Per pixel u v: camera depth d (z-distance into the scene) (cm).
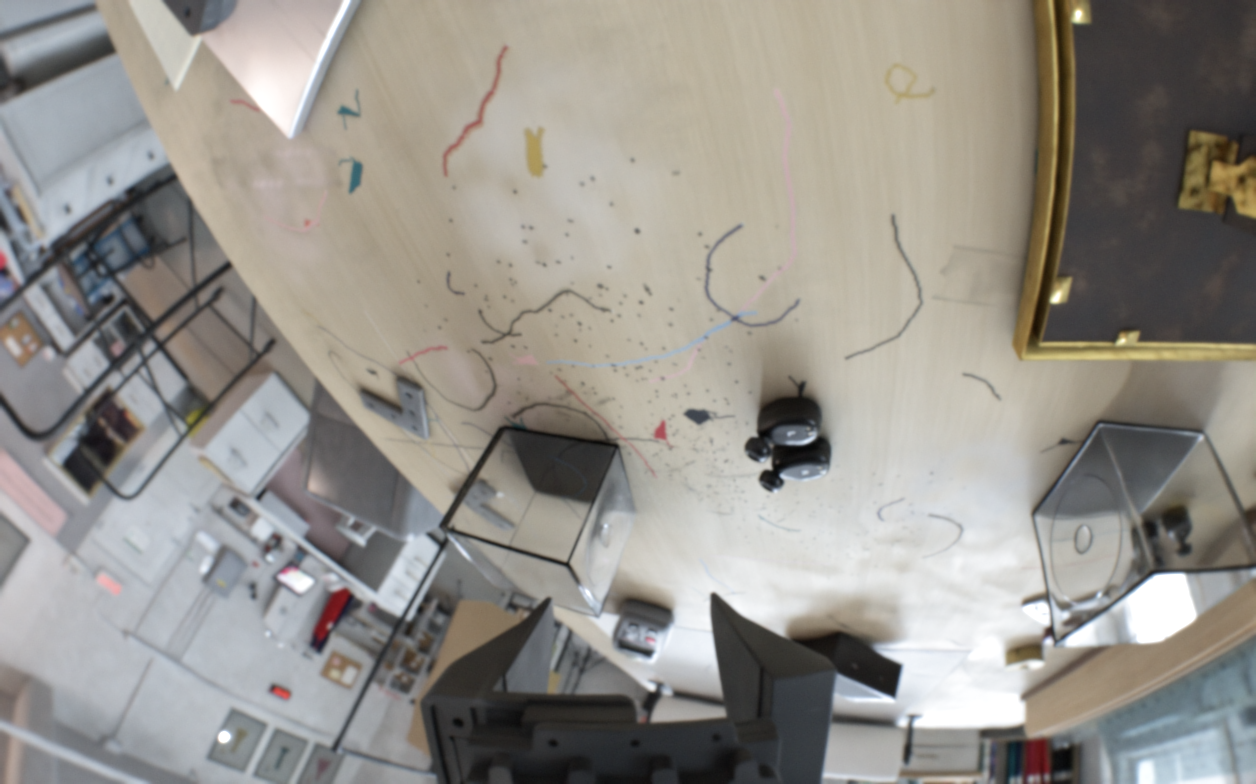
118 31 11.4
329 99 14.2
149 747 240.8
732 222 14.2
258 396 230.5
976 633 30.5
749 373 18.6
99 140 72.7
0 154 47.2
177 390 334.2
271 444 237.7
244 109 15.1
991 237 11.3
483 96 13.1
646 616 42.2
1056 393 13.9
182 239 173.9
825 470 19.4
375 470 80.5
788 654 12.4
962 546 22.5
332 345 27.4
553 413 24.8
